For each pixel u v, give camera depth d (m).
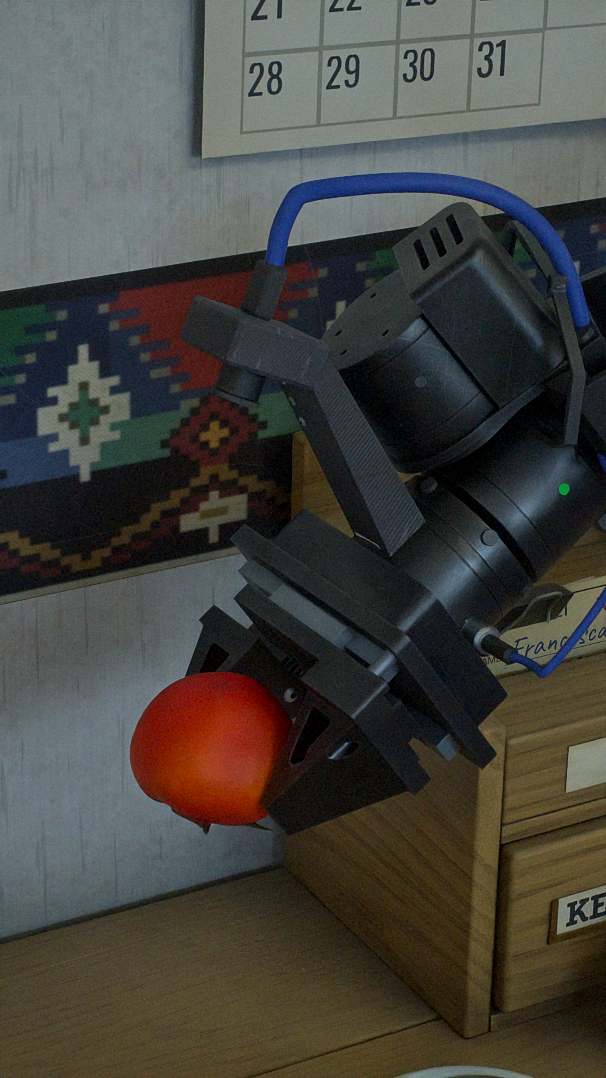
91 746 1.118
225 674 0.918
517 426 0.933
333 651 0.893
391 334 0.902
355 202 1.083
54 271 1.027
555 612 1.070
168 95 1.023
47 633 1.086
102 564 1.087
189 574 1.110
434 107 1.073
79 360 1.047
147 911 1.146
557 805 1.041
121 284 1.043
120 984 1.096
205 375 1.078
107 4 0.996
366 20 1.044
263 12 1.021
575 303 0.911
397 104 1.064
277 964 1.111
